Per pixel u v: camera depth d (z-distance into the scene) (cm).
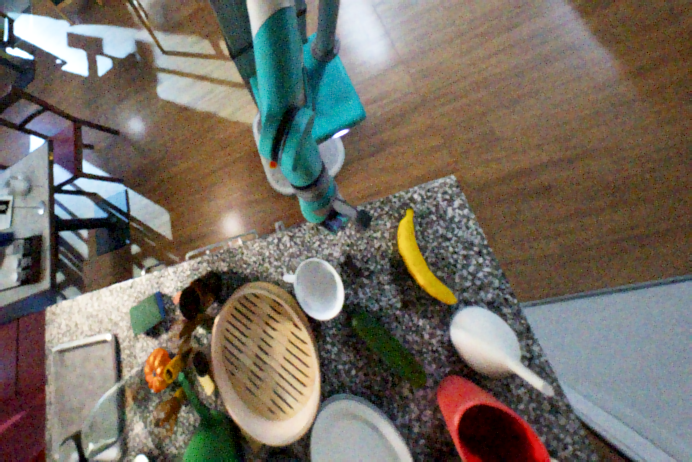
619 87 99.1
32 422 101.5
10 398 135.7
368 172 130.1
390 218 50.7
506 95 112.9
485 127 113.9
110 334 72.3
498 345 37.4
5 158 284.8
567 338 77.6
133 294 73.3
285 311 54.1
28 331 151.5
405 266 48.2
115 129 210.0
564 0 110.7
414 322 46.2
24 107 288.1
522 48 113.6
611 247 92.5
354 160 134.0
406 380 43.0
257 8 30.3
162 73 205.8
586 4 107.5
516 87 112.0
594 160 98.3
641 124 95.0
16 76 307.3
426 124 123.5
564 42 108.1
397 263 48.8
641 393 56.7
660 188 90.4
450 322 43.9
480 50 119.9
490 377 41.0
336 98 69.3
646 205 91.0
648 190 91.4
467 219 45.8
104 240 196.5
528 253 101.0
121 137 212.0
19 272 110.0
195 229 166.3
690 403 52.0
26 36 318.8
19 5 343.3
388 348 43.4
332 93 70.0
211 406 58.4
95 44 252.7
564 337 78.4
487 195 109.4
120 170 205.3
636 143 94.6
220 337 58.7
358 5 148.5
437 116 122.2
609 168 96.3
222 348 58.2
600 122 99.5
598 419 51.8
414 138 124.5
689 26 94.5
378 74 136.9
